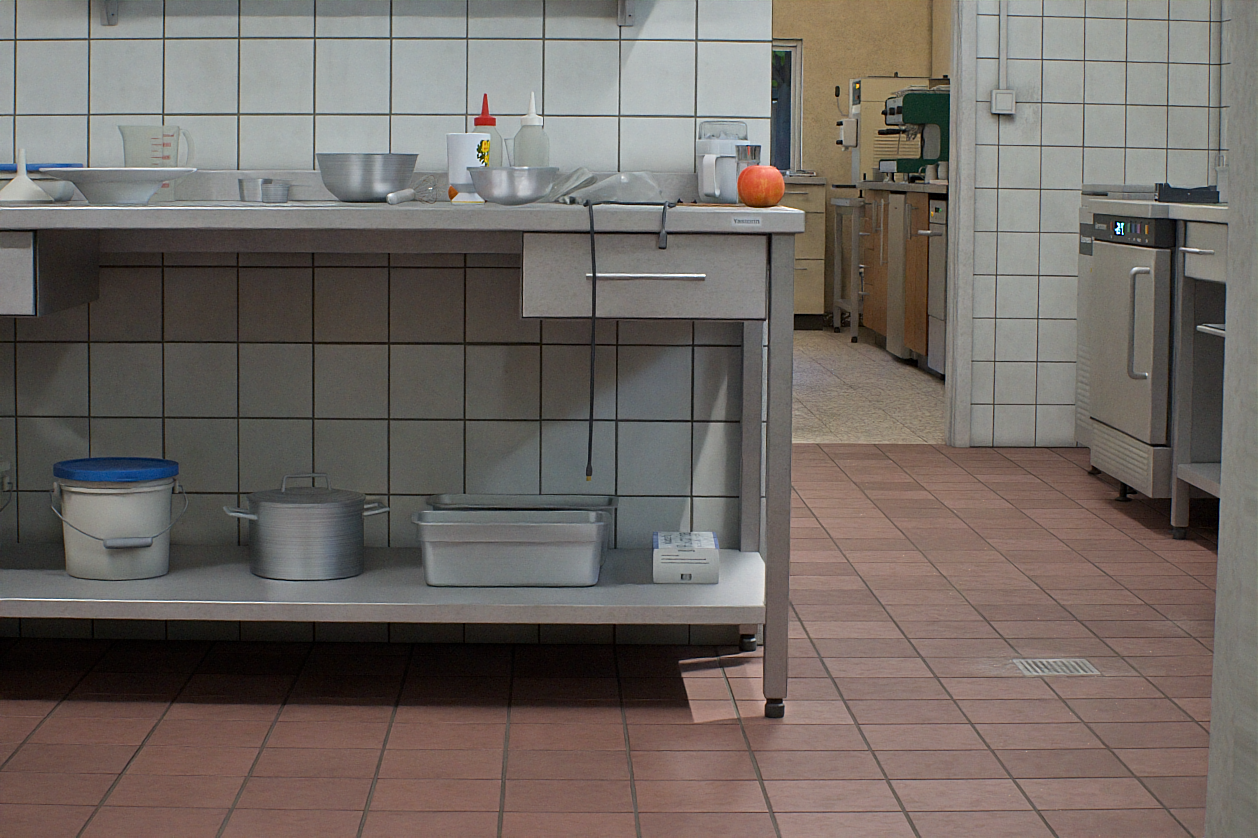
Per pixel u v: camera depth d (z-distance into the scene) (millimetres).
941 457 8380
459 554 4460
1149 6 8580
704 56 4904
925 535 6566
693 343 4958
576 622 4320
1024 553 6261
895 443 8803
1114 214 6924
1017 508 7122
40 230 4270
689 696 4523
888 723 4308
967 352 8662
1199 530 6684
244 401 4943
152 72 4877
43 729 4167
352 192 4646
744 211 4234
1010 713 4389
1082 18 8578
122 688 4517
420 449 4961
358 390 4947
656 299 4268
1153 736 4202
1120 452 6945
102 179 4293
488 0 4882
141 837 3501
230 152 4896
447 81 4895
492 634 5000
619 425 4968
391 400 4951
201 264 4916
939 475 7879
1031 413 8702
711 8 4895
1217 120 8623
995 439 8707
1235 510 1406
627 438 4970
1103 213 7065
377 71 4890
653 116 4914
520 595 4400
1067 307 8671
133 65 4875
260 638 4988
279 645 4958
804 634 5142
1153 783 3871
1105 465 7119
